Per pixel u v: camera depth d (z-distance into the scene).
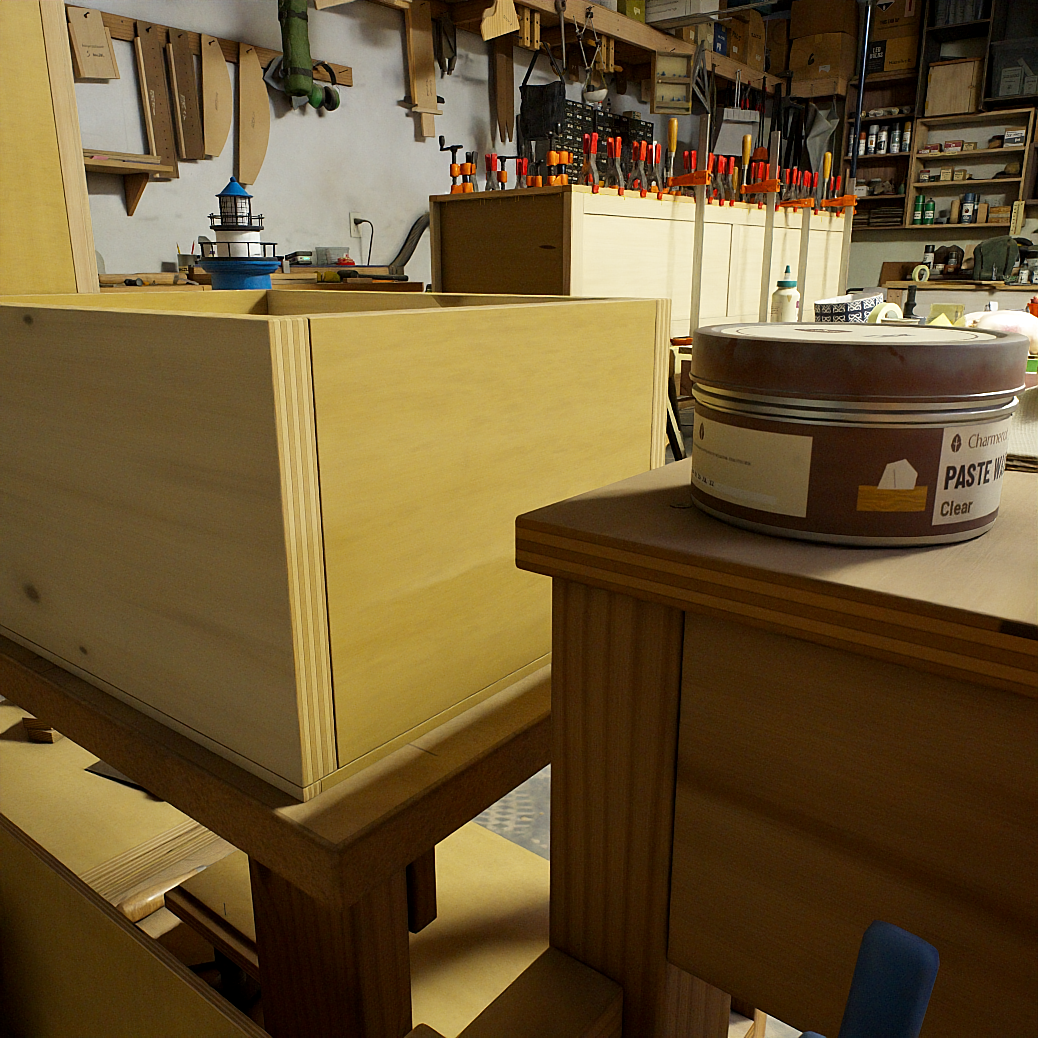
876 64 6.207
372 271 3.969
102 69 3.216
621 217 2.763
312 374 0.343
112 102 3.322
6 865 0.489
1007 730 0.222
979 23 5.680
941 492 0.252
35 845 0.469
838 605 0.229
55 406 0.438
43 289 1.023
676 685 0.281
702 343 0.278
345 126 4.173
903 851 0.245
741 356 0.260
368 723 0.398
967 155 6.089
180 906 0.921
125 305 0.666
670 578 0.259
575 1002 0.314
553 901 0.336
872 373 0.240
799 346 0.246
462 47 4.680
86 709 0.461
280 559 0.348
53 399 0.438
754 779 0.270
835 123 6.200
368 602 0.386
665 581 0.260
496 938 0.876
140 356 0.380
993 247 5.426
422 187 4.620
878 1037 0.188
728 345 0.264
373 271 3.974
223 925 0.895
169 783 0.420
